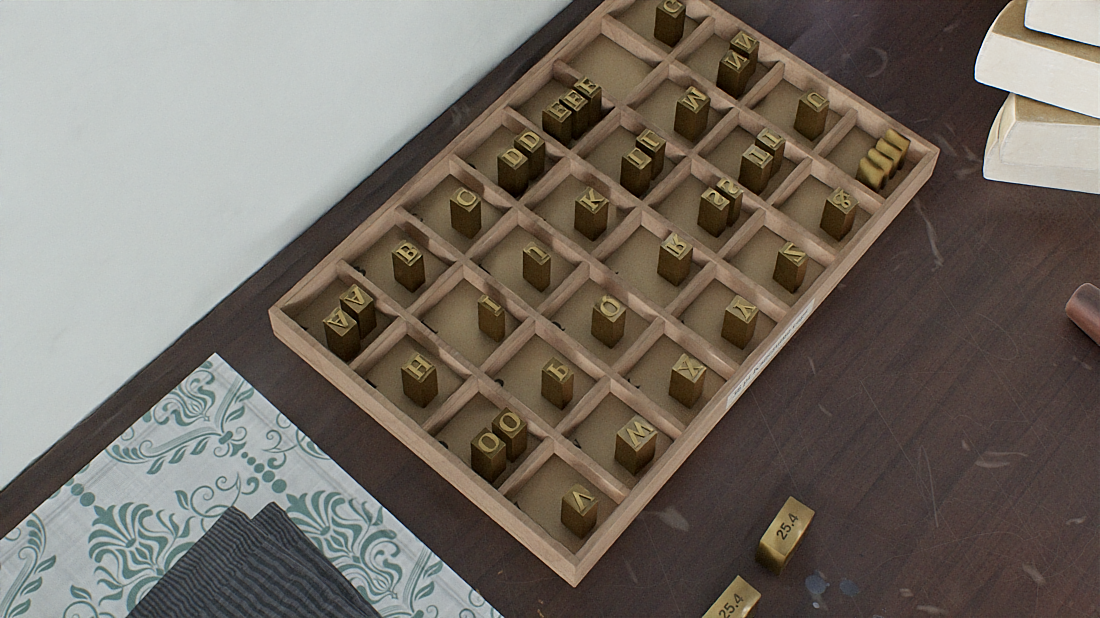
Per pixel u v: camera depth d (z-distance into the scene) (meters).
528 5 0.849
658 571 0.698
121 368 0.740
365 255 0.780
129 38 0.617
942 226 0.800
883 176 0.799
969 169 0.820
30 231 0.635
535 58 0.857
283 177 0.757
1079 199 0.811
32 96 0.593
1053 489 0.722
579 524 0.691
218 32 0.658
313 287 0.759
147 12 0.617
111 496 0.713
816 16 0.876
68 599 0.686
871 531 0.710
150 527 0.705
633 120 0.815
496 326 0.743
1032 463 0.729
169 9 0.626
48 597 0.687
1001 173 0.811
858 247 0.773
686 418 0.734
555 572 0.697
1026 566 0.702
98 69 0.613
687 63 0.850
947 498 0.719
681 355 0.752
